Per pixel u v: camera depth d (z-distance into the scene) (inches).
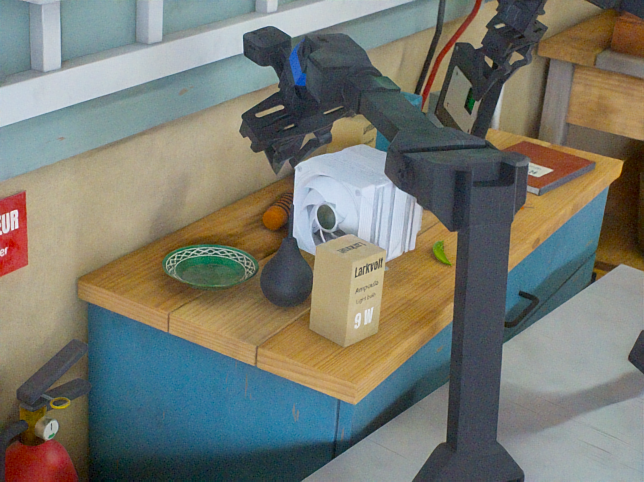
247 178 70.82
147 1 55.30
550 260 75.06
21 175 53.14
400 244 60.30
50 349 58.40
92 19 53.31
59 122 53.25
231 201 69.90
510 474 39.83
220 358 55.99
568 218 74.35
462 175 36.52
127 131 57.87
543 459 52.18
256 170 71.51
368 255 53.00
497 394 38.92
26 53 50.17
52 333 58.19
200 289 57.87
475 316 37.70
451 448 39.11
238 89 65.77
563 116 111.79
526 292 72.18
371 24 78.03
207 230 65.43
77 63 52.06
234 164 69.06
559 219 72.54
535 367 60.08
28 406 52.96
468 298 37.40
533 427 54.63
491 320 38.00
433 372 60.87
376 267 53.59
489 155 38.64
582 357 61.51
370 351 53.80
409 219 60.01
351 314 53.36
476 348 38.05
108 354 60.18
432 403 55.92
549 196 75.05
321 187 58.56
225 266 60.65
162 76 57.23
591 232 82.62
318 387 52.21
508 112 109.46
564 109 111.51
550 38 111.35
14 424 52.63
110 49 54.78
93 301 58.36
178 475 60.25
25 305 55.78
